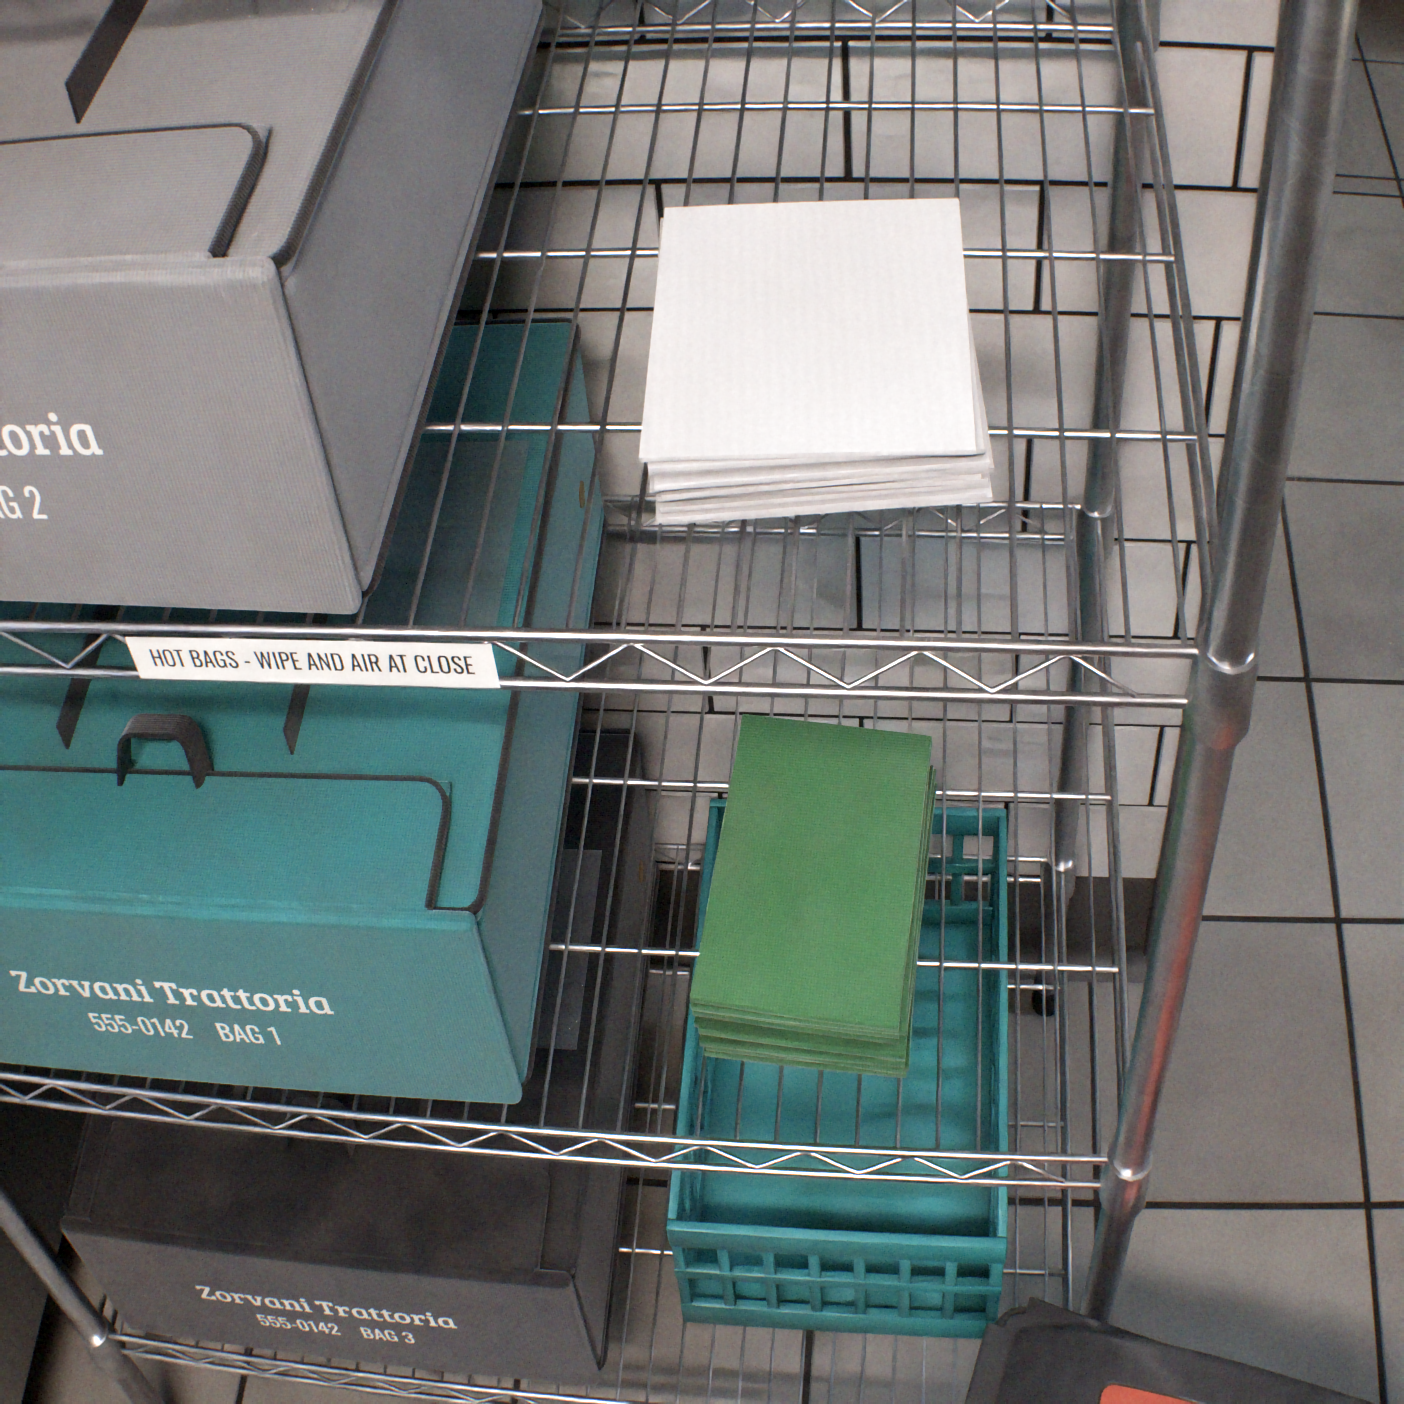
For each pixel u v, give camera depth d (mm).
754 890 1138
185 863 1032
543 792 1186
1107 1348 1134
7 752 1106
